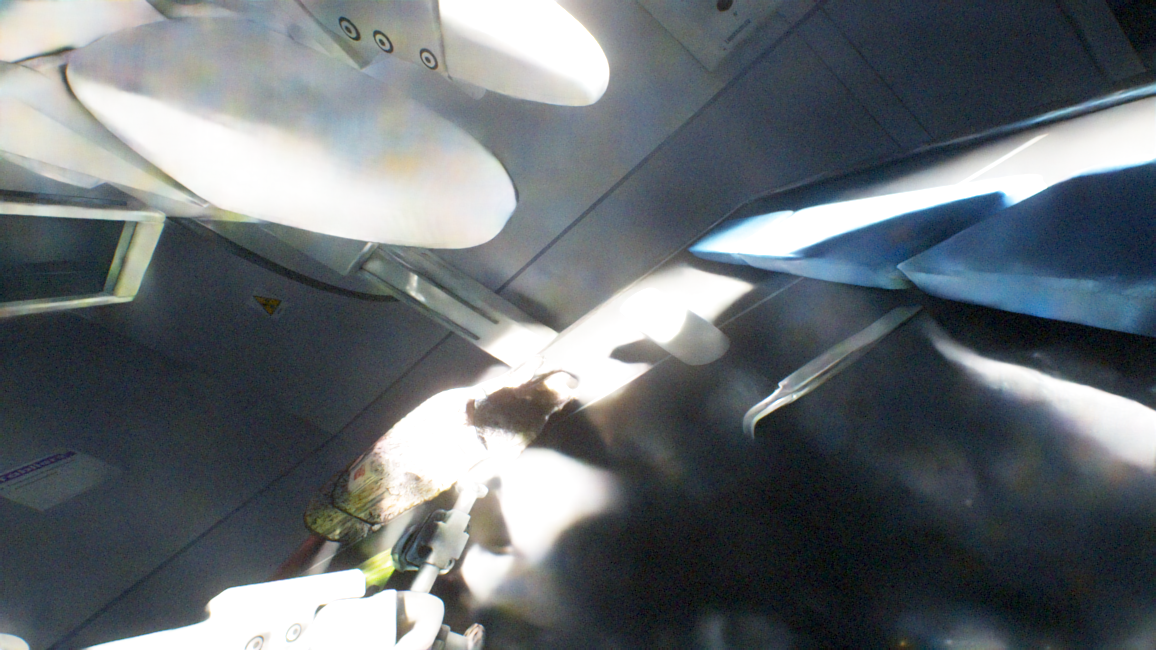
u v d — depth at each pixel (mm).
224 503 993
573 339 545
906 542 78
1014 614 61
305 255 982
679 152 766
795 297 196
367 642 64
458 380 1177
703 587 100
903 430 98
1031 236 96
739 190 795
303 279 800
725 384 174
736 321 221
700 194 807
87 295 367
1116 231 81
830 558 85
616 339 377
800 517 98
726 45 614
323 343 1145
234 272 1032
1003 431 83
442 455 287
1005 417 85
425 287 757
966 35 629
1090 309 80
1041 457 75
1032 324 98
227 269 1029
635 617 107
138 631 727
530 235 894
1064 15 605
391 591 76
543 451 263
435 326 1070
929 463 88
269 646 52
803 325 170
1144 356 77
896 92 680
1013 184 119
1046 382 85
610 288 951
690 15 598
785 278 224
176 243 999
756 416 140
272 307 1084
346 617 64
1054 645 56
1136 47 1021
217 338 1176
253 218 624
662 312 188
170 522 893
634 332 353
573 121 754
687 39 641
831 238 177
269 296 1063
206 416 1156
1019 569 64
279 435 1251
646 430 189
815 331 160
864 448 102
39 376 977
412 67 729
